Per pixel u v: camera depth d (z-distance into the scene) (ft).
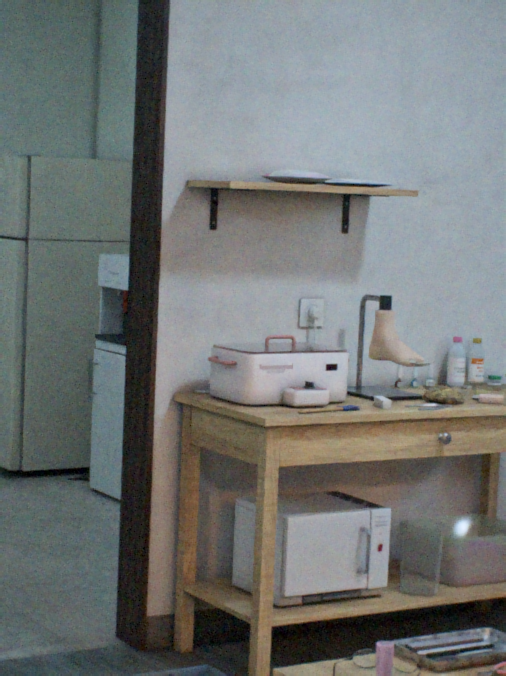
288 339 15.279
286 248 15.158
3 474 23.354
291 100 15.013
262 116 14.863
